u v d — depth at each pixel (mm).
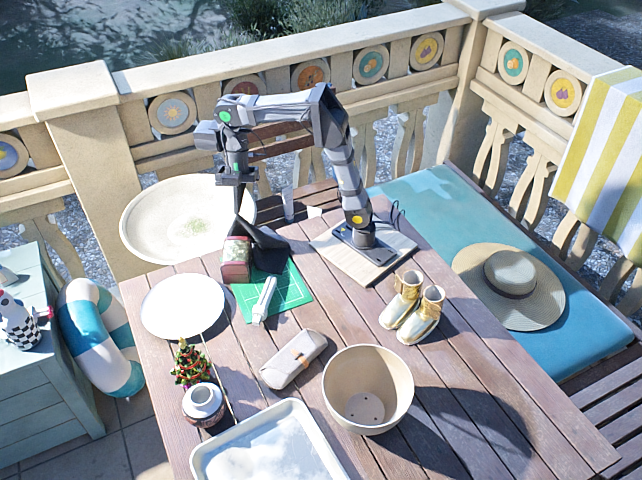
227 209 1747
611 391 1559
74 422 1700
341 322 1263
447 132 2410
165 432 1068
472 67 2155
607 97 1626
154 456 1764
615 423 1433
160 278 1365
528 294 1743
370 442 1052
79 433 1750
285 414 1093
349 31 1903
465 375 1160
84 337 1613
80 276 2019
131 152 1756
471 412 1097
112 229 1856
